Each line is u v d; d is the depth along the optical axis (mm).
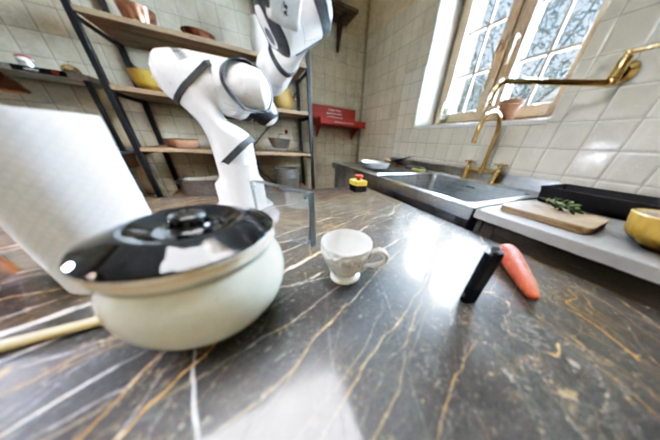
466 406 171
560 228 454
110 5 1172
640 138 646
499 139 1015
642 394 189
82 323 206
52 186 198
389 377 188
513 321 261
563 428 161
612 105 685
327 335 224
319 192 840
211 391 168
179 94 411
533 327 254
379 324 242
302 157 2110
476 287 267
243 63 439
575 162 787
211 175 1826
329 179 2427
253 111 488
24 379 167
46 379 168
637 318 281
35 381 166
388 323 245
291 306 259
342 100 2052
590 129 738
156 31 1041
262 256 202
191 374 179
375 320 248
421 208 773
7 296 244
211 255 151
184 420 150
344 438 147
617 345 238
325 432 149
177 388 169
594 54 700
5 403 152
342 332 229
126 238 152
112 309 140
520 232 476
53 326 212
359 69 1985
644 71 620
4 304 233
